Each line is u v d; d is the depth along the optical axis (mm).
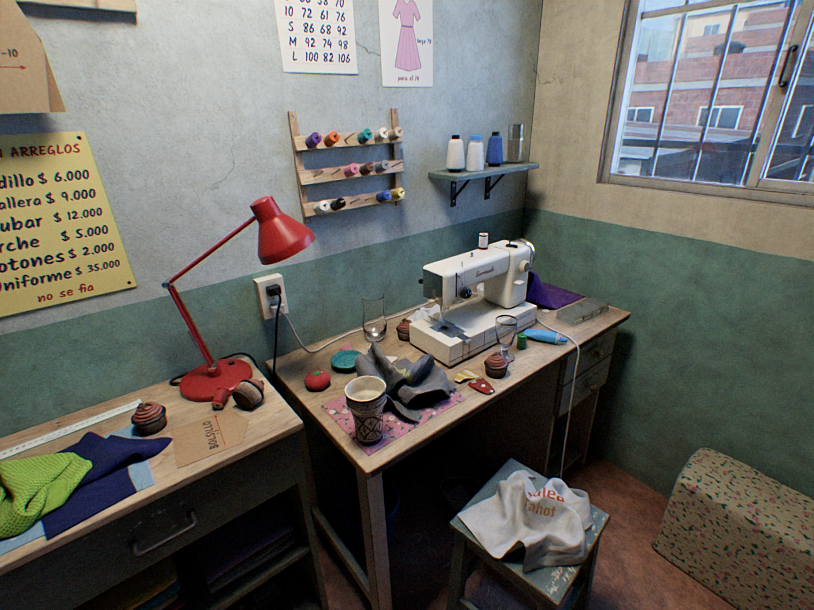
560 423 1823
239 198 1048
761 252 1197
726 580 1293
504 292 1316
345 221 1262
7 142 763
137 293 977
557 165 1611
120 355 996
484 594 1348
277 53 996
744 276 1245
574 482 1736
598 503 1642
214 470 822
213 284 1077
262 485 927
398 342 1319
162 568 944
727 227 1244
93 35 790
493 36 1386
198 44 896
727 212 1233
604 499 1658
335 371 1182
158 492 764
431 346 1213
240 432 894
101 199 875
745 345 1295
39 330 885
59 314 897
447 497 1607
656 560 1434
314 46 1042
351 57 1109
